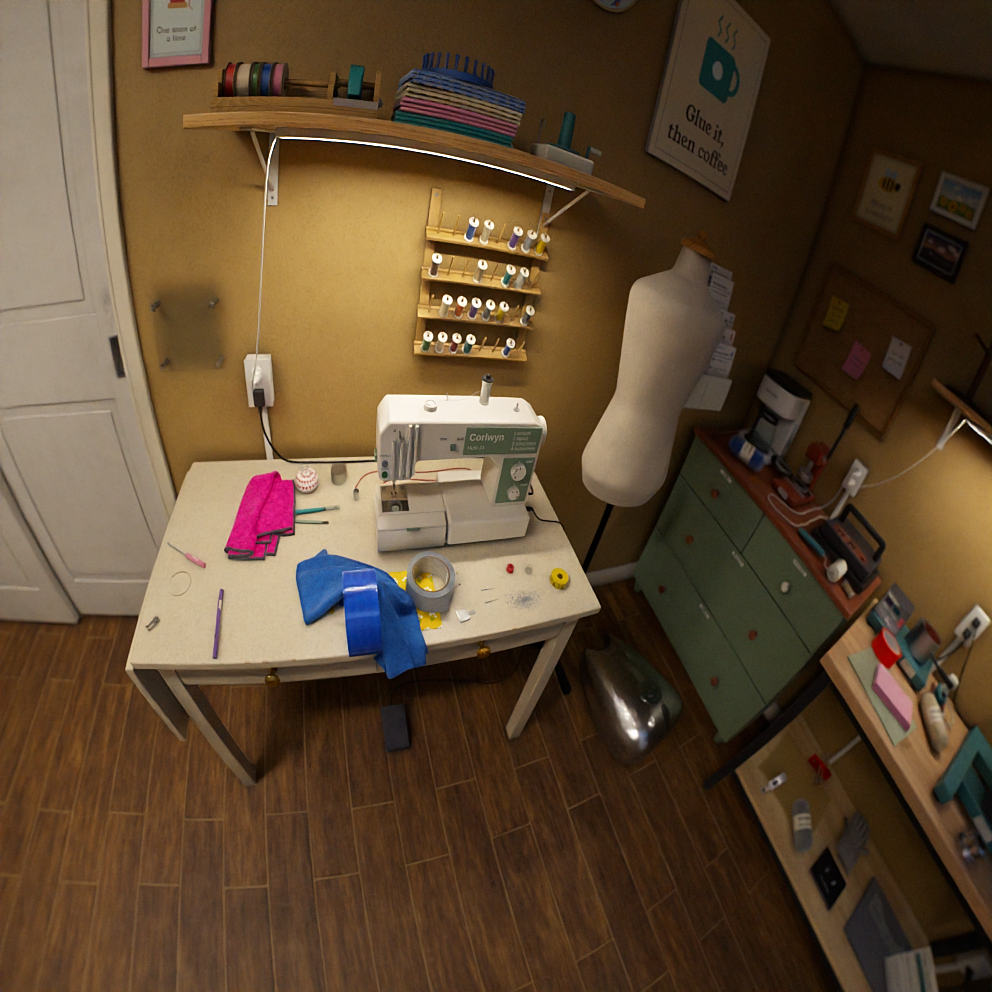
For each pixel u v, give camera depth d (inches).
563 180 27.57
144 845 26.92
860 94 36.65
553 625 37.11
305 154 26.89
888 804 34.98
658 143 35.31
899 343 38.75
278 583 29.45
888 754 24.38
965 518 30.21
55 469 30.43
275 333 33.87
